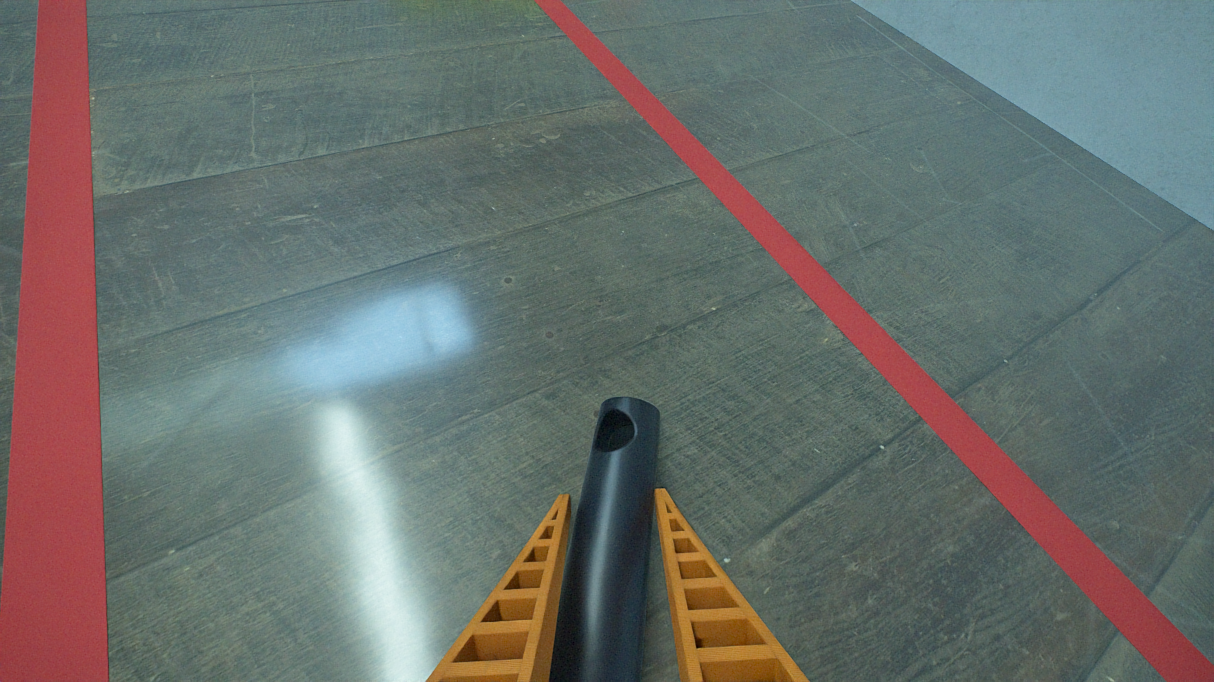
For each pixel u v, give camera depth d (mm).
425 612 145
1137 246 321
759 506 180
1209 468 222
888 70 423
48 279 189
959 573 176
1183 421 237
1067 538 191
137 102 255
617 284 232
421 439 175
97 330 180
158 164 232
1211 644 175
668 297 232
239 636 135
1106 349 258
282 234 219
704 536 170
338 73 297
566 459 179
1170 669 168
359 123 272
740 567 166
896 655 158
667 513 140
